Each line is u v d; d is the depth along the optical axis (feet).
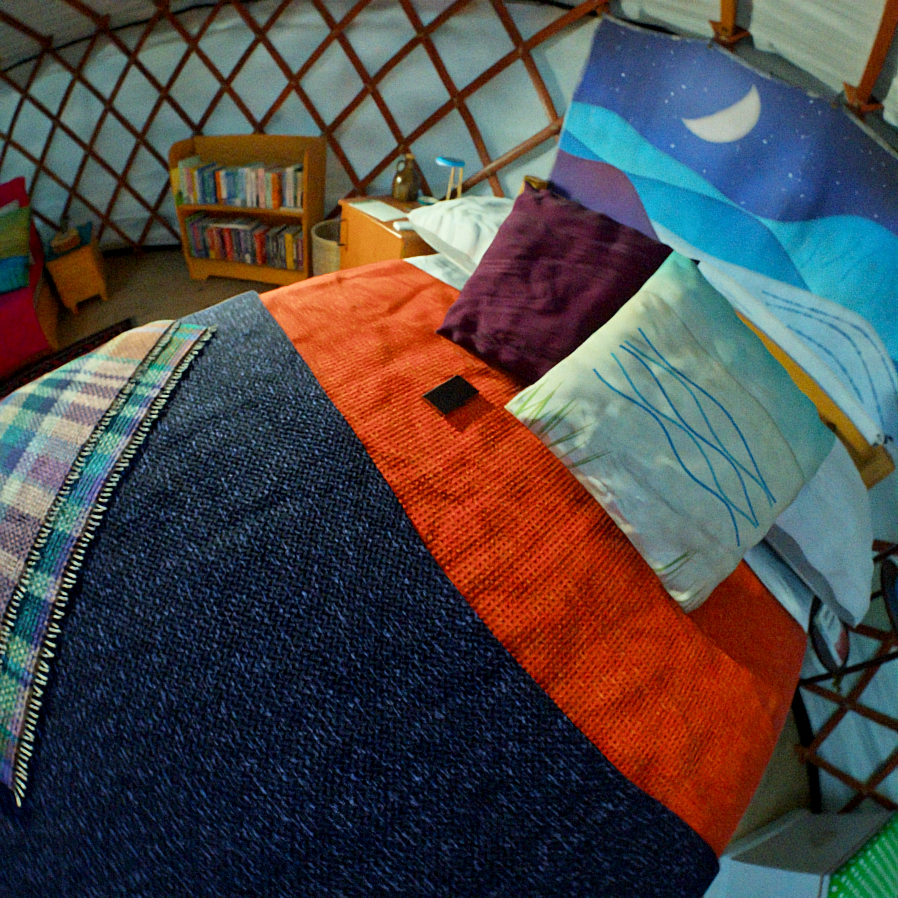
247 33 3.132
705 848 0.767
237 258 5.478
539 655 1.374
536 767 1.041
